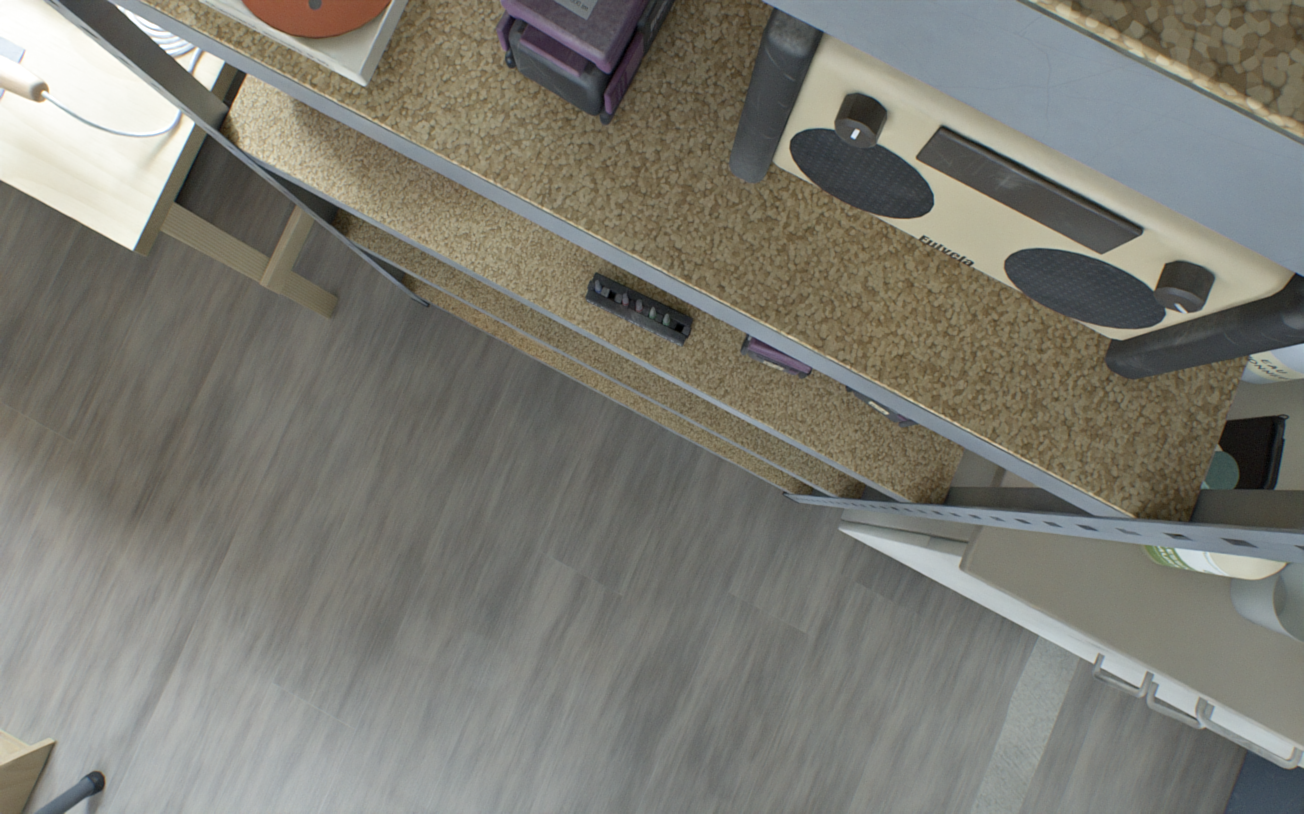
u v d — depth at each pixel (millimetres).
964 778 1721
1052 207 388
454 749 1723
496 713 1729
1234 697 954
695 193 519
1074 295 465
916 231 491
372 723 1727
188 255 1807
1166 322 442
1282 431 862
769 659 1740
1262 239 197
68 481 1766
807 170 487
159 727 1725
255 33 527
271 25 521
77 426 1776
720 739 1726
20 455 1770
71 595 1747
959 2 174
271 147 953
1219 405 509
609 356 1287
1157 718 1731
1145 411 509
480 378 1786
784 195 519
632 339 936
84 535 1757
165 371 1786
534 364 1789
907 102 376
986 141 374
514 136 522
